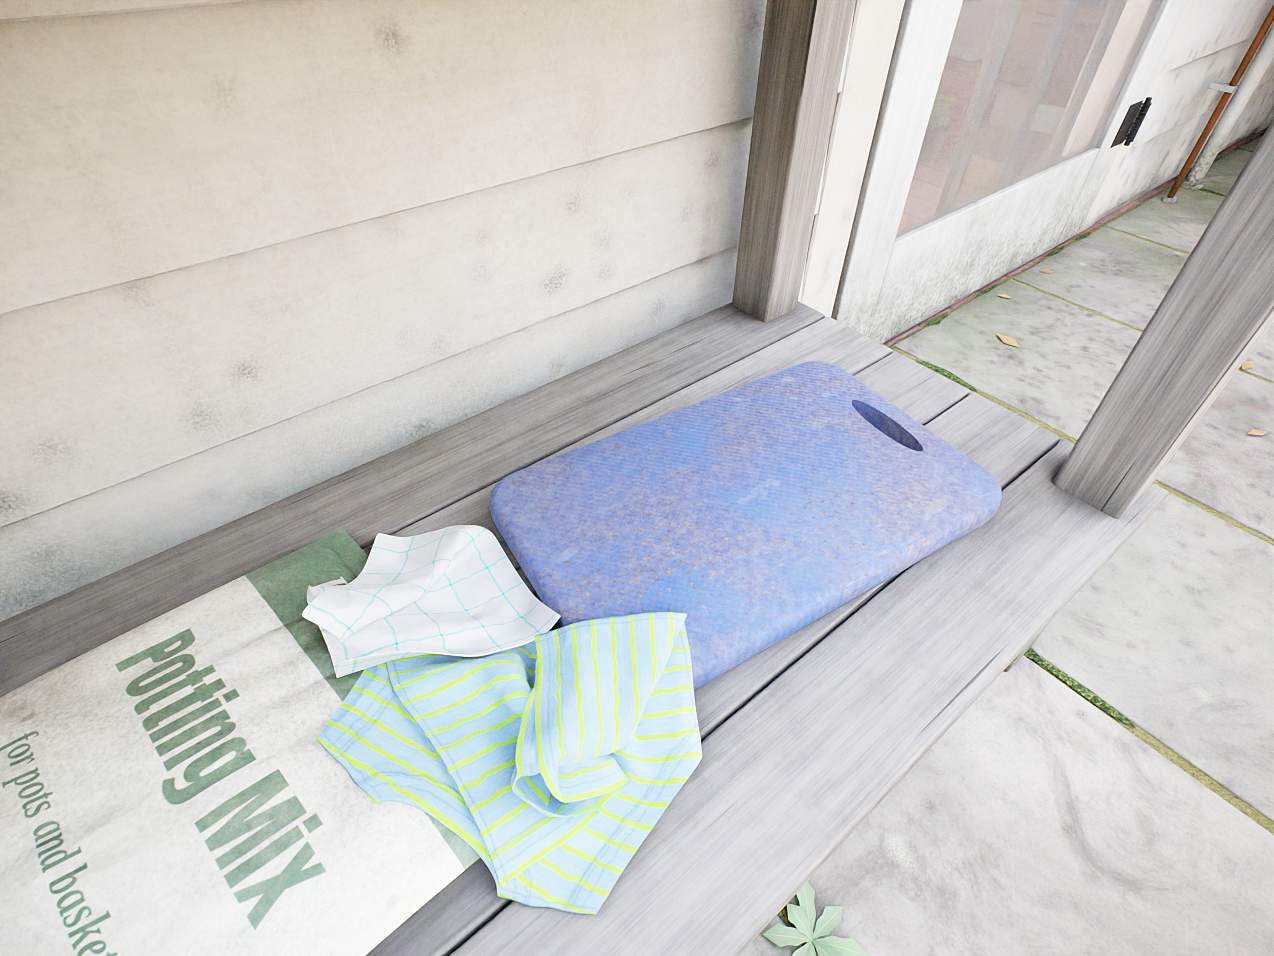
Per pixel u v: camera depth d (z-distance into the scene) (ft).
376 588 1.595
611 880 1.282
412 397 2.224
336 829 1.219
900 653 1.660
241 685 1.406
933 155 3.423
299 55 1.542
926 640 1.688
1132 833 2.178
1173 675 2.583
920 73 2.941
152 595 1.756
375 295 1.950
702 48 2.206
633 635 1.511
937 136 3.353
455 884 1.293
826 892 2.042
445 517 1.961
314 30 1.537
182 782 1.242
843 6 2.096
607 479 1.953
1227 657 2.644
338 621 1.468
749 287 2.731
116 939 1.070
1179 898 2.052
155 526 1.911
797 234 2.567
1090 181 4.847
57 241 1.441
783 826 1.372
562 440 2.213
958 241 4.045
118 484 1.797
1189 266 1.601
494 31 1.778
